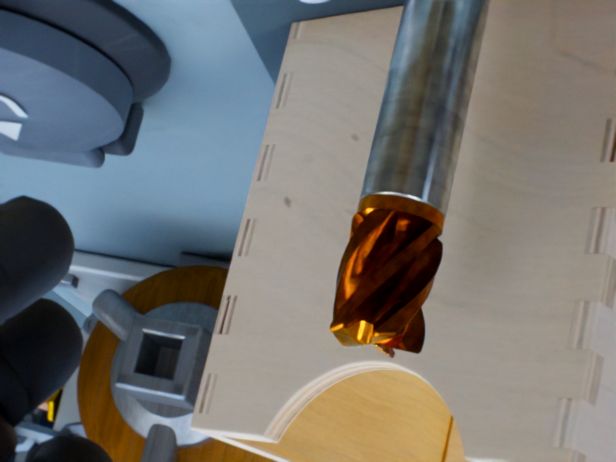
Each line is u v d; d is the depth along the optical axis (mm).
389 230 300
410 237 300
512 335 325
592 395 310
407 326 302
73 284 780
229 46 446
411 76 308
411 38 312
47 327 160
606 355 315
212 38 442
